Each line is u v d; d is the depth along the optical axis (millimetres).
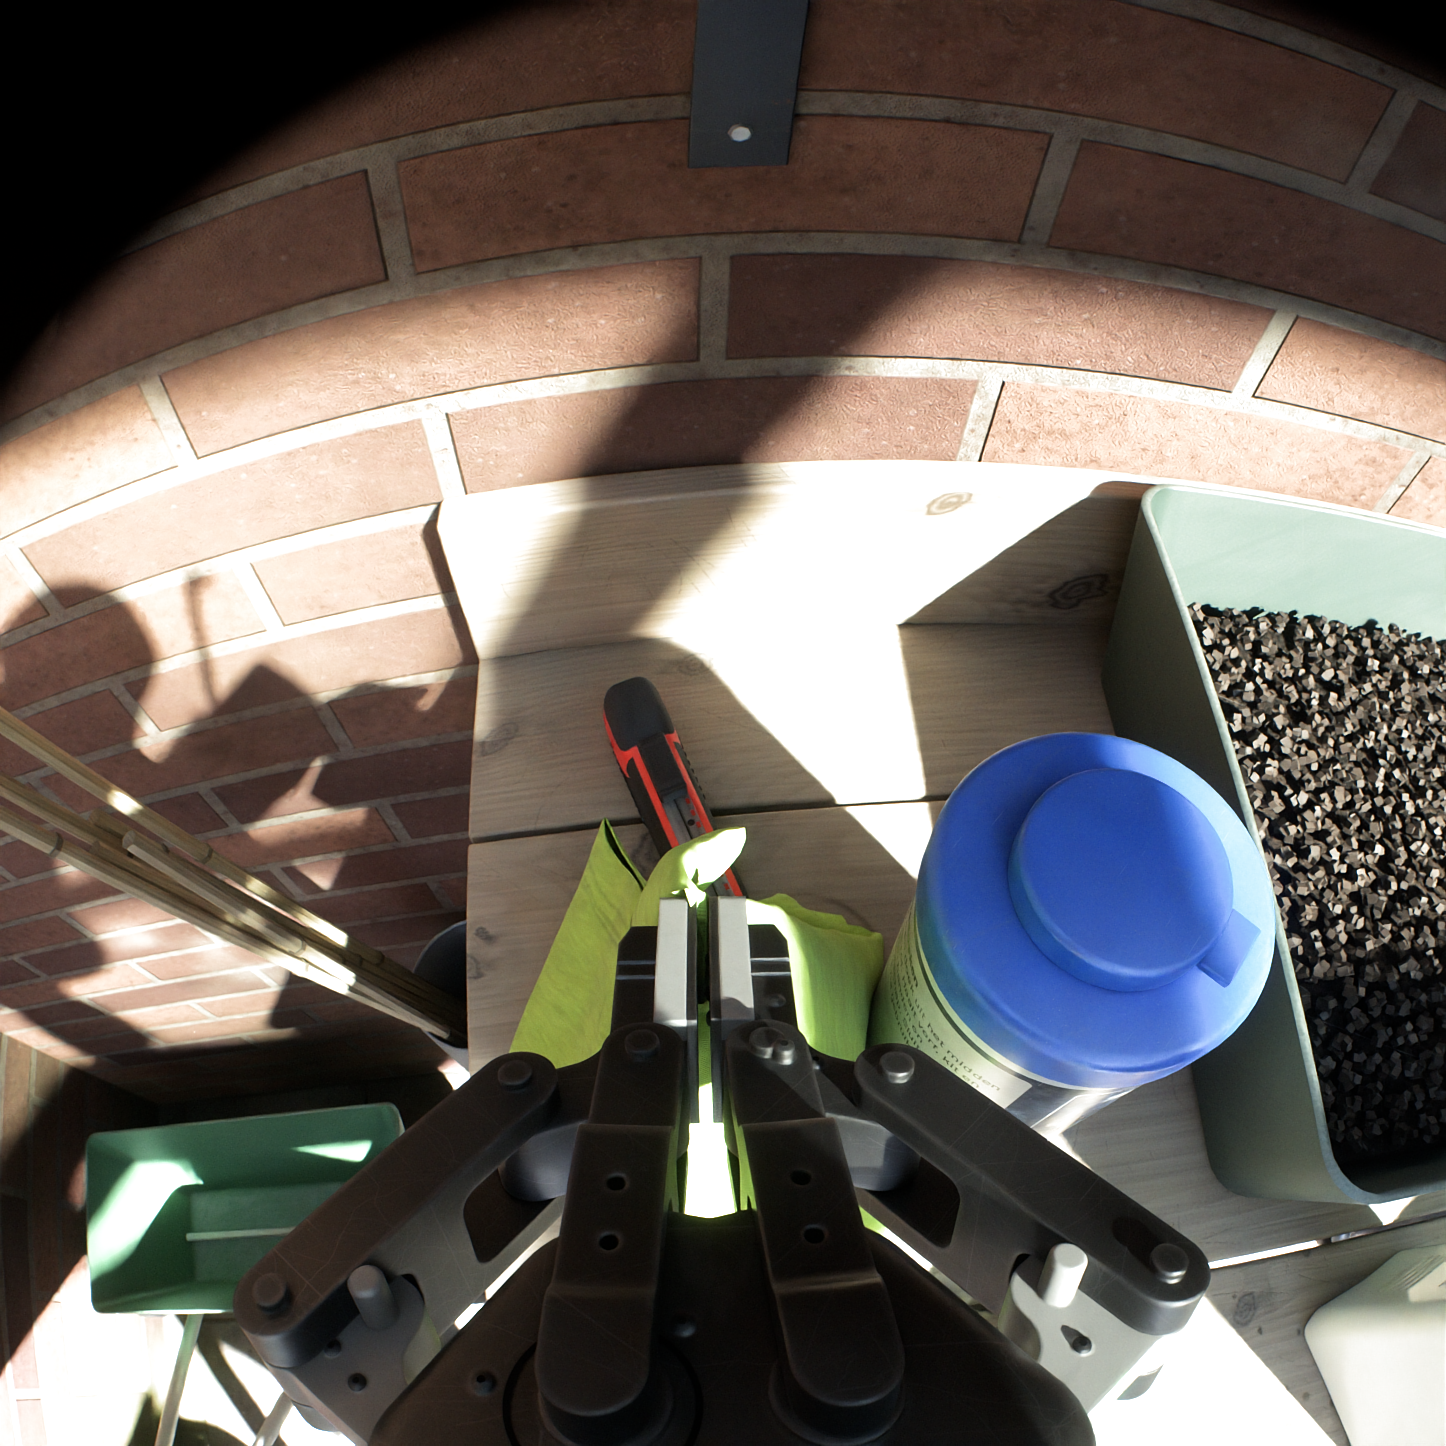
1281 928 323
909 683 462
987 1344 116
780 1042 146
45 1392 746
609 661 443
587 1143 124
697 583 413
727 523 377
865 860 436
